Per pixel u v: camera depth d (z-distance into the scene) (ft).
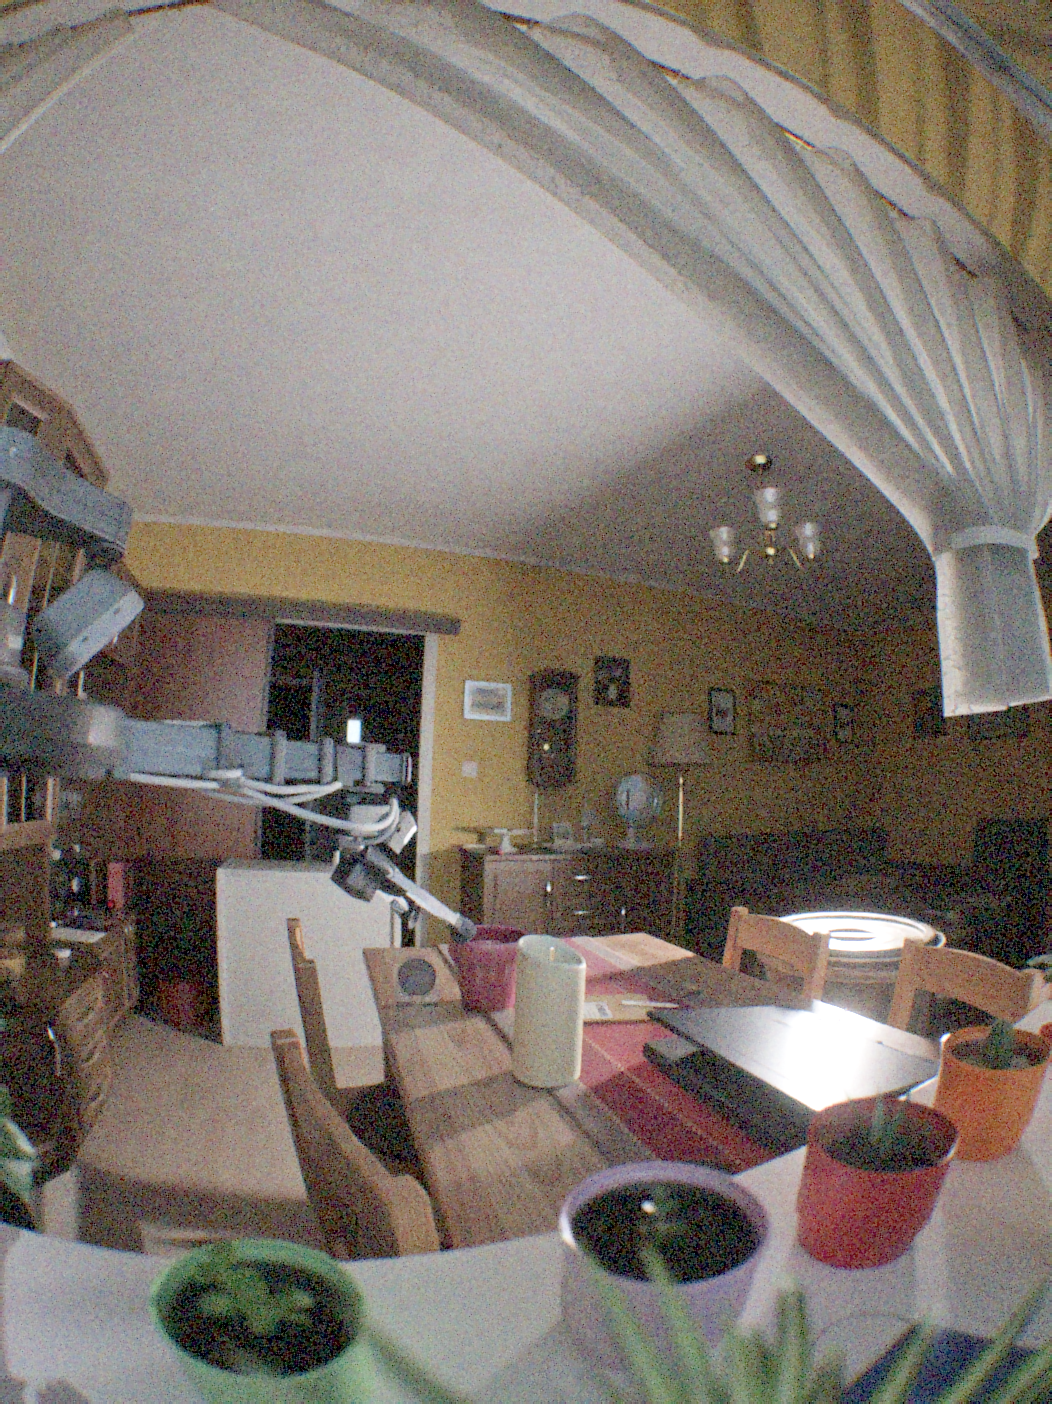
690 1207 0.805
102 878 7.722
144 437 6.559
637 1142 1.710
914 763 13.158
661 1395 0.199
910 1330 0.481
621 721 11.686
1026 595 2.086
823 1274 0.734
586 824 10.895
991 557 1.995
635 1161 1.591
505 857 9.092
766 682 13.073
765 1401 0.228
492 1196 1.417
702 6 1.195
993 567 1.991
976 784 11.375
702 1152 1.616
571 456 7.579
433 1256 0.888
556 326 5.084
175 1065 5.909
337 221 3.674
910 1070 1.711
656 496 8.572
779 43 1.322
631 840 10.674
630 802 11.076
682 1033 2.160
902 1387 0.186
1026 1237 0.589
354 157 3.033
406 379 5.946
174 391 5.709
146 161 2.572
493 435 7.120
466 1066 2.333
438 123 2.785
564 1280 0.679
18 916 5.111
